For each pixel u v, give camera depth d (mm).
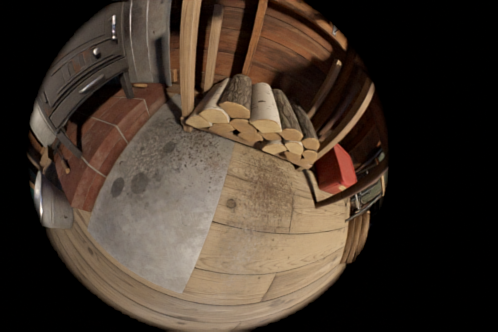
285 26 180
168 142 480
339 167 278
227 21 280
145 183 373
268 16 170
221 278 214
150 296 114
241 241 299
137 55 444
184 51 220
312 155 310
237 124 346
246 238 306
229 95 324
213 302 136
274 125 285
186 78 298
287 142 320
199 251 271
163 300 115
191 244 283
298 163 409
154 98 526
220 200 378
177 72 650
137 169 396
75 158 242
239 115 323
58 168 183
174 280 192
